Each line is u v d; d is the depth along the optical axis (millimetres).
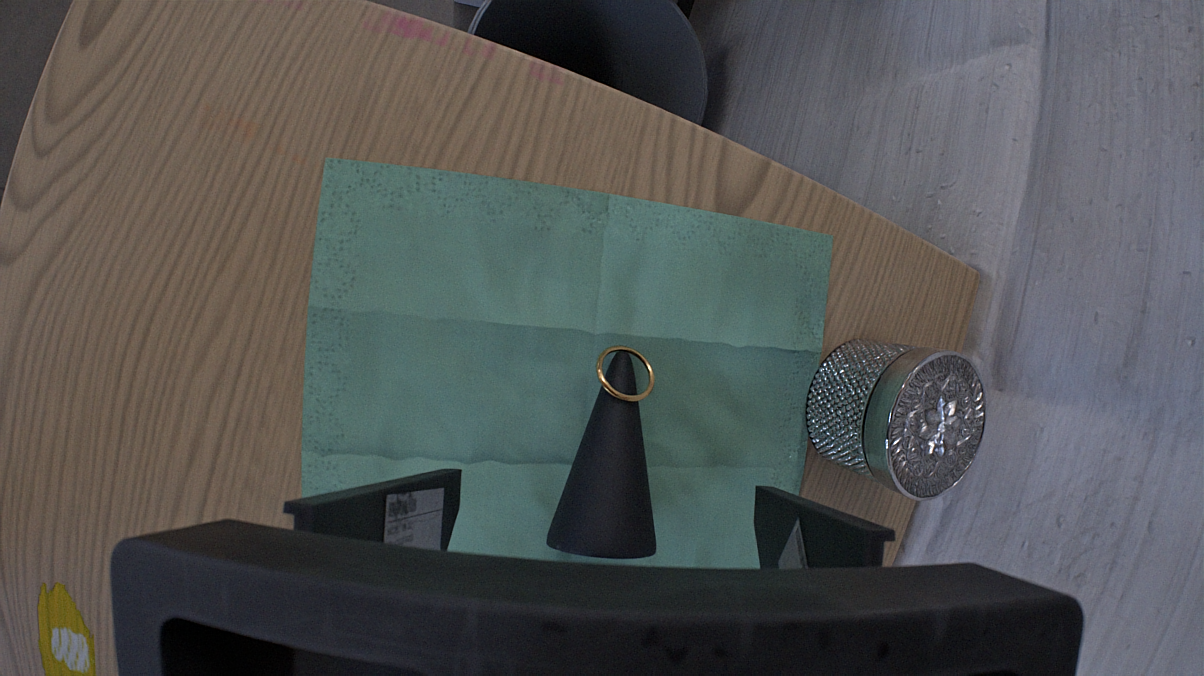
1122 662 154
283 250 172
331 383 180
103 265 153
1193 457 155
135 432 162
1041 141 253
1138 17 196
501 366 196
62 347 151
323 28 167
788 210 223
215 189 163
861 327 240
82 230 149
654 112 203
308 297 176
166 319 162
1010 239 267
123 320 157
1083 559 186
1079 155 228
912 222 333
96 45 142
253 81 162
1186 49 171
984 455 249
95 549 159
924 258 247
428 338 188
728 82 676
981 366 268
